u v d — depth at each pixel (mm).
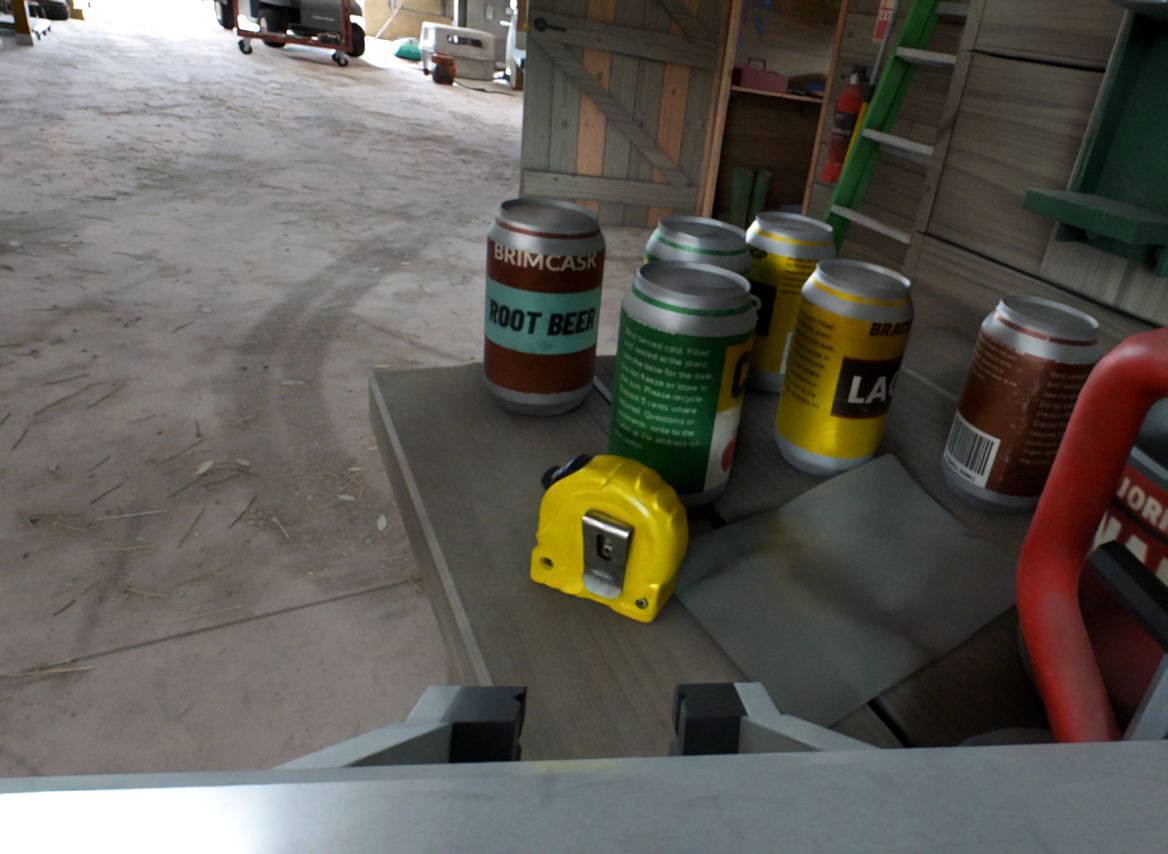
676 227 449
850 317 393
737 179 4512
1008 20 683
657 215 4247
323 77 7685
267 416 1866
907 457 482
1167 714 179
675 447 351
